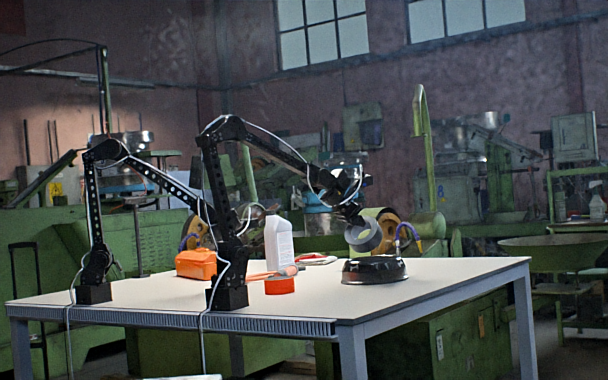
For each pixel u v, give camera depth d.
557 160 6.574
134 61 11.066
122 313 2.379
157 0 11.532
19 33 9.511
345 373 1.909
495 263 2.766
